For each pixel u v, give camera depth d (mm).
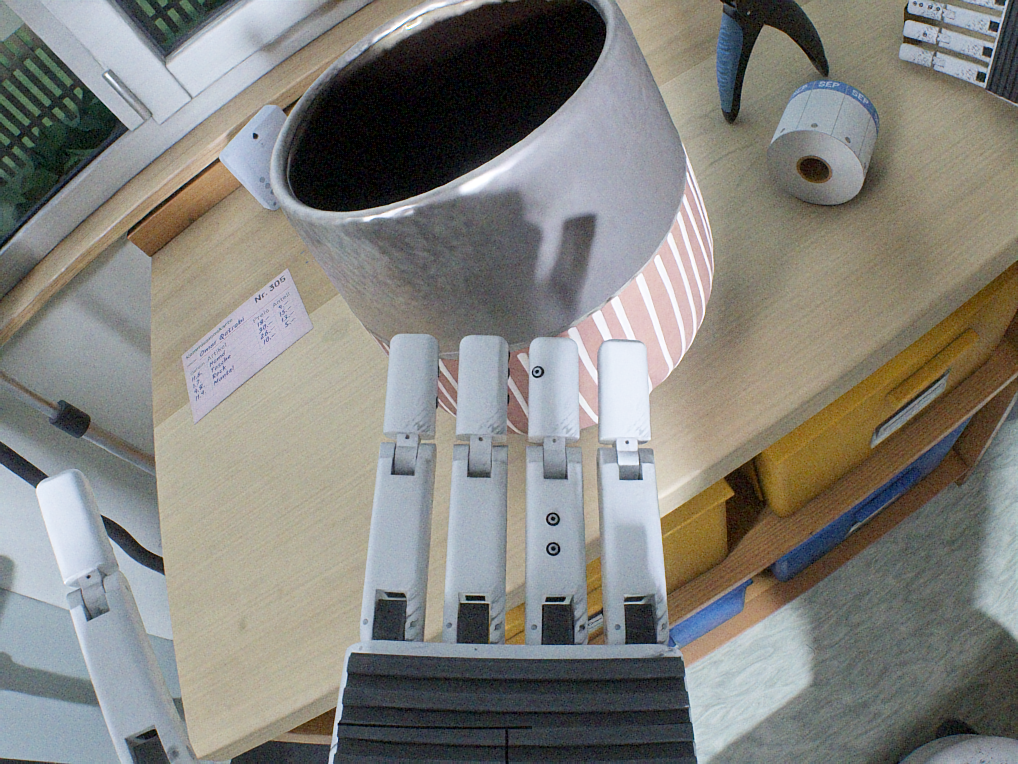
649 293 283
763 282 406
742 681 1046
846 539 1009
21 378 825
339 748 114
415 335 178
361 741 116
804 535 707
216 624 436
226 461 518
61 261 738
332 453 476
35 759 938
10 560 1061
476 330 269
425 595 154
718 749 1001
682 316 311
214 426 547
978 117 399
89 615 134
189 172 718
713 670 1076
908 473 834
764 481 651
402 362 175
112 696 121
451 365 294
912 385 543
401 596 157
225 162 632
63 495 144
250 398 546
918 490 995
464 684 125
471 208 222
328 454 477
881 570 1042
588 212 240
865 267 381
